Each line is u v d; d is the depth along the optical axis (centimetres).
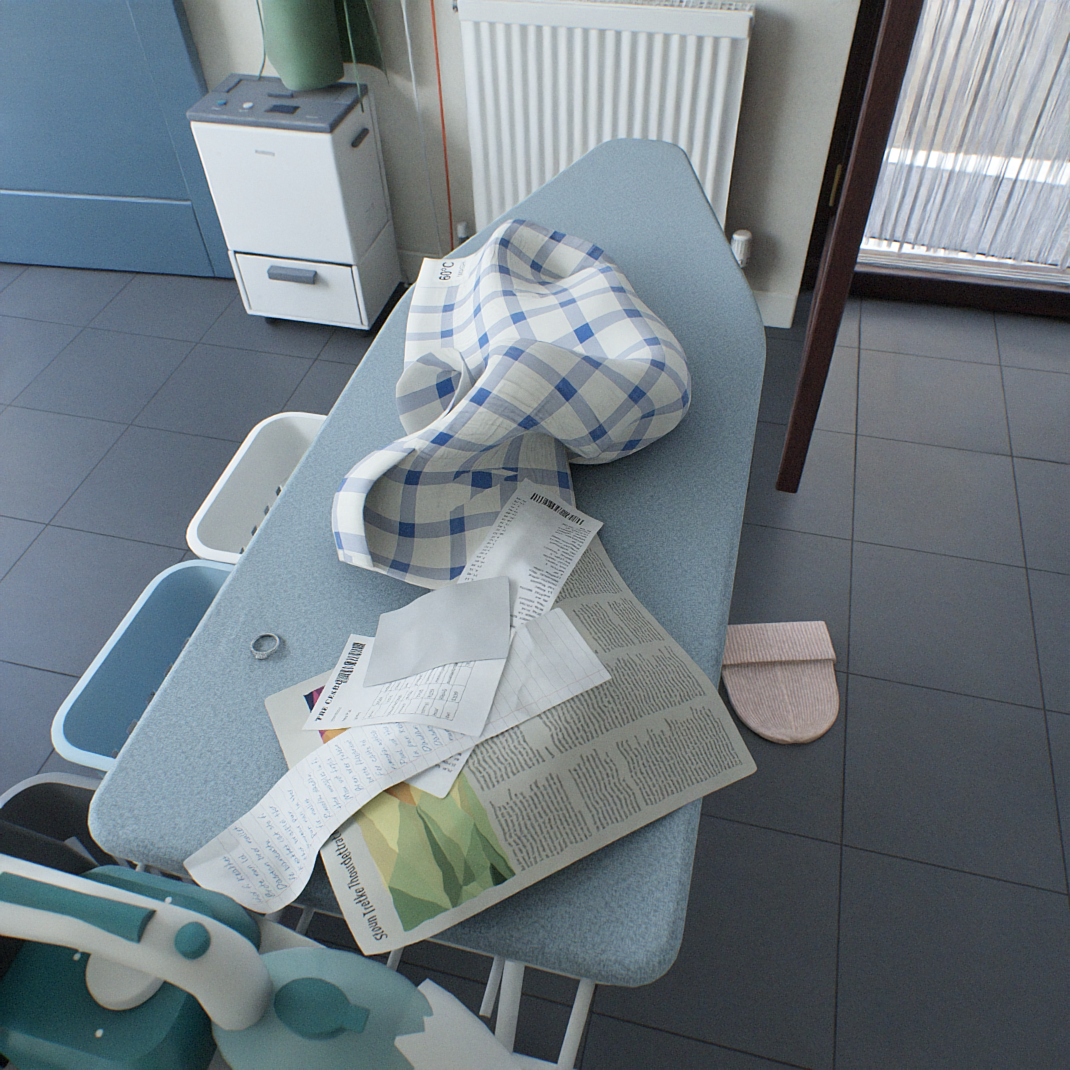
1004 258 266.0
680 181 109.5
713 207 219.2
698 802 57.2
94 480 214.6
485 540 67.3
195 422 227.6
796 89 204.4
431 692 58.4
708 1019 134.4
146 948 39.0
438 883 50.5
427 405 74.7
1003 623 180.4
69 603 190.1
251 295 244.7
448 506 70.0
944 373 232.6
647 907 52.6
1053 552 192.1
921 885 146.6
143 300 264.4
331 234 224.3
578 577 65.7
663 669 61.6
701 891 146.9
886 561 191.7
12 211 264.0
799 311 252.2
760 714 166.6
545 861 52.4
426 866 51.1
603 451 75.9
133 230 262.1
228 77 222.8
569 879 53.8
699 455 77.6
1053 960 138.6
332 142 206.7
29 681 177.4
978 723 165.8
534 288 88.5
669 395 72.8
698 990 137.1
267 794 57.4
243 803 57.5
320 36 206.9
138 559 197.7
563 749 55.8
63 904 39.6
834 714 166.3
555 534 68.1
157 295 266.0
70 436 225.3
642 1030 133.7
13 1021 45.1
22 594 192.0
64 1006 45.5
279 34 206.4
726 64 195.3
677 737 58.9
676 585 68.3
